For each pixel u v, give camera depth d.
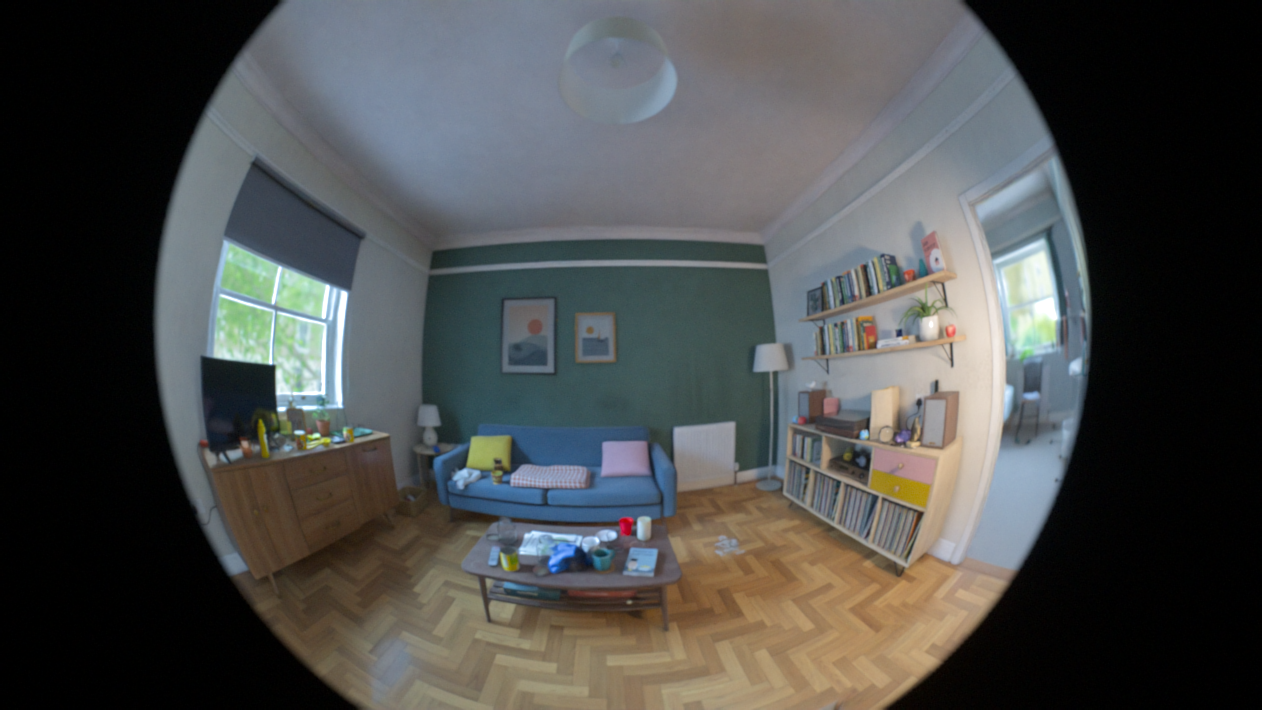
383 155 1.432
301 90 0.495
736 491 2.528
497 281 2.994
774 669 0.418
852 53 0.714
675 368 2.929
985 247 0.587
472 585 1.071
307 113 0.690
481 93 1.191
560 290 3.007
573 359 2.899
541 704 0.325
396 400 2.269
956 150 0.597
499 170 1.952
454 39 0.774
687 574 1.322
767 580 1.098
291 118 0.603
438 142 1.500
